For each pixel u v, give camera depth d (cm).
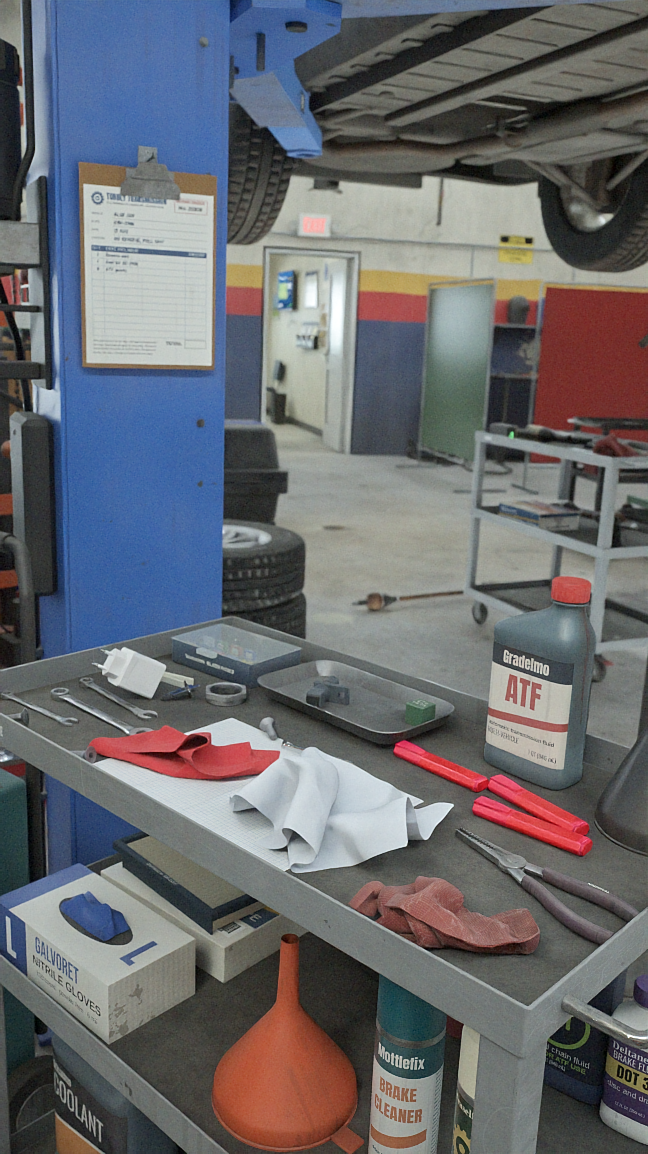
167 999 116.9
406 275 1035.6
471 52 242.4
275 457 621.0
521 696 106.0
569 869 89.8
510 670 106.6
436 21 221.7
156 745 110.0
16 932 122.4
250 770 105.1
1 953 126.0
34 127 163.4
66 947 115.9
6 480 349.0
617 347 859.0
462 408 875.7
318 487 839.2
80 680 130.0
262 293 1015.0
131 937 118.3
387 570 556.1
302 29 166.5
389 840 85.4
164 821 91.8
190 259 168.5
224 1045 111.8
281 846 89.8
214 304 172.2
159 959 114.6
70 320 164.6
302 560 397.1
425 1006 88.0
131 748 109.2
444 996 70.7
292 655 136.3
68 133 157.9
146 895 131.5
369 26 228.8
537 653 103.7
